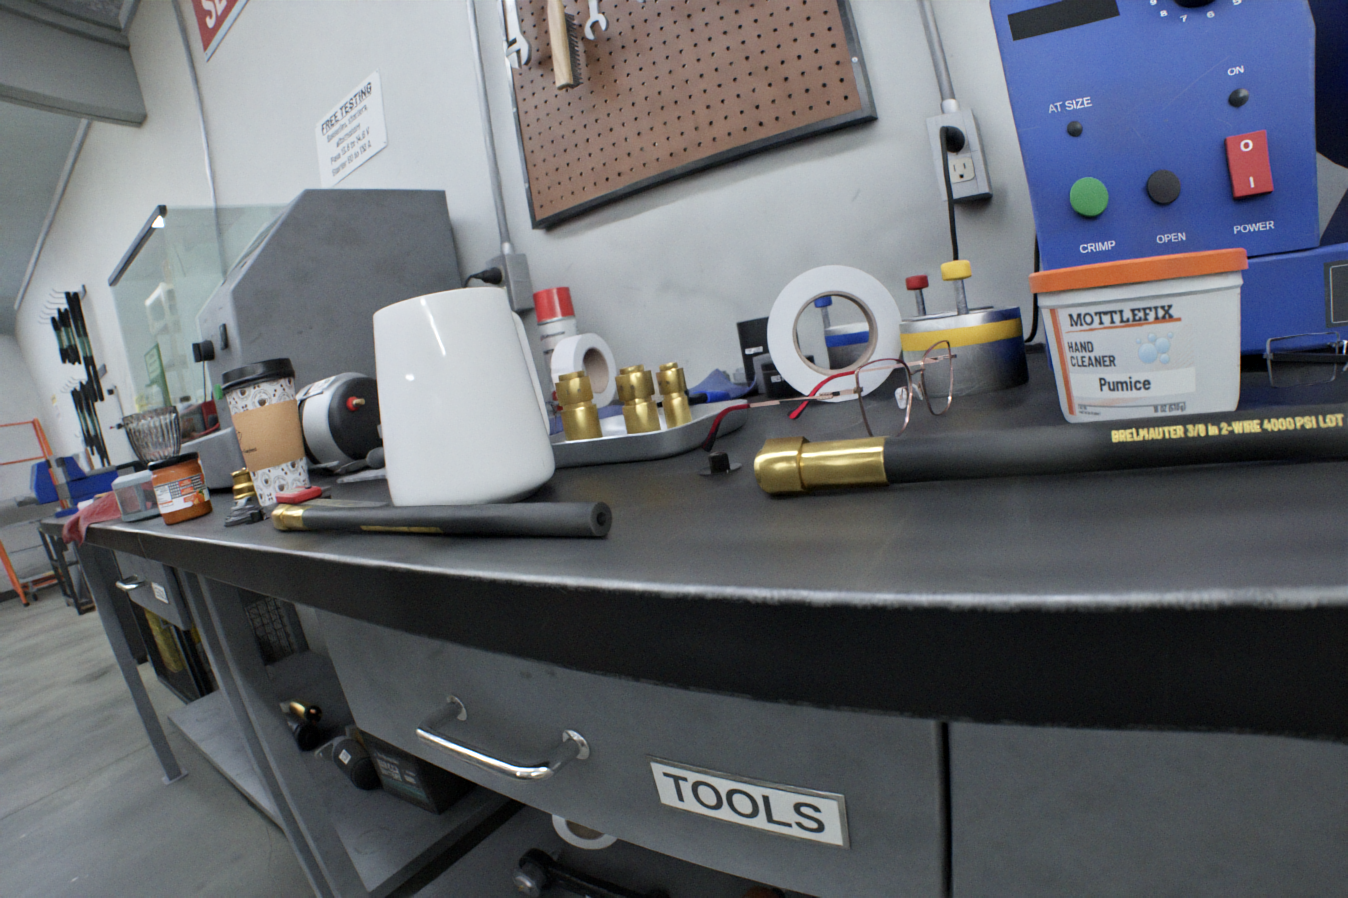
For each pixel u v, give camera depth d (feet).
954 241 2.219
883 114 2.608
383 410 1.201
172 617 2.692
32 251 12.506
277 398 2.066
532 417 1.282
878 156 2.672
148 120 7.006
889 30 2.482
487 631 0.880
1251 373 1.154
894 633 0.562
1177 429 0.670
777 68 2.705
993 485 0.802
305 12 4.587
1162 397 0.867
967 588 0.535
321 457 2.587
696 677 0.696
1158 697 0.449
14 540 17.073
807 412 1.758
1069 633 0.480
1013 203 2.439
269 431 2.047
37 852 4.687
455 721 1.228
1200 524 0.533
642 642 0.724
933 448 0.824
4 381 17.080
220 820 4.740
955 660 0.538
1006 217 2.469
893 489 0.878
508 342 1.254
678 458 1.431
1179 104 1.087
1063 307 0.954
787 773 0.811
